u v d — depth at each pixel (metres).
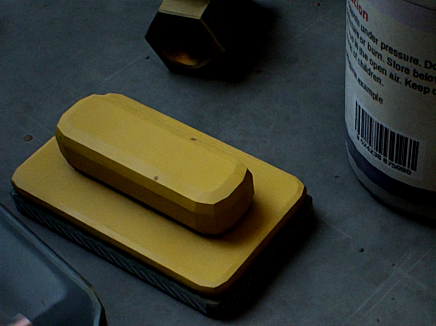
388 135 0.362
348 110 0.384
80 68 0.451
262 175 0.384
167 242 0.362
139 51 0.459
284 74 0.448
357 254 0.380
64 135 0.371
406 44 0.324
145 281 0.372
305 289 0.369
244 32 0.468
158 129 0.371
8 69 0.451
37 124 0.427
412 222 0.390
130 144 0.366
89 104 0.380
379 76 0.344
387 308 0.363
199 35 0.458
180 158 0.361
